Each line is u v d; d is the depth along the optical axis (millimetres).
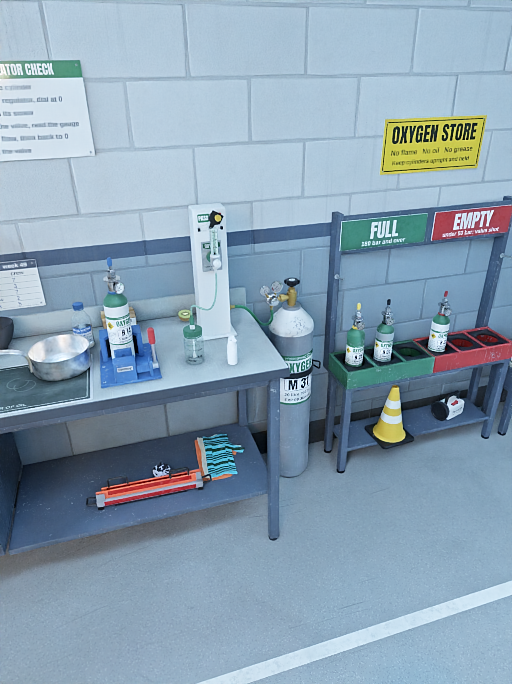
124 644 1756
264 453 2644
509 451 2623
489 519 2222
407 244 2234
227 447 2257
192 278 2072
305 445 2416
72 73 1620
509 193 2344
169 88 1728
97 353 1816
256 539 2148
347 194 2107
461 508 2282
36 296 1911
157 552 2098
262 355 1781
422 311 2515
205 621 1825
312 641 1753
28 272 1863
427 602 1876
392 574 1984
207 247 1741
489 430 2695
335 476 2481
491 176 2271
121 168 1799
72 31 1574
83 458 2236
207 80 1752
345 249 2146
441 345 2384
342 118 1952
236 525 2218
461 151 2161
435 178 2192
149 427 2349
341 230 2099
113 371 1681
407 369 2307
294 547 2108
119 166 1794
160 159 1824
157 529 2206
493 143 2197
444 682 1626
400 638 1757
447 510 2273
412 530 2176
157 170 1838
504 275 2565
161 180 1859
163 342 1884
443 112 2063
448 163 2169
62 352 1809
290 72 1819
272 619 1827
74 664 1698
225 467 2145
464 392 2883
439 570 1996
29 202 1762
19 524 1906
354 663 1684
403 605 1867
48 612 1868
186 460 2212
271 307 2093
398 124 2022
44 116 1651
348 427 2370
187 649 1736
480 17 1930
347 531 2177
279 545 2118
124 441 2344
